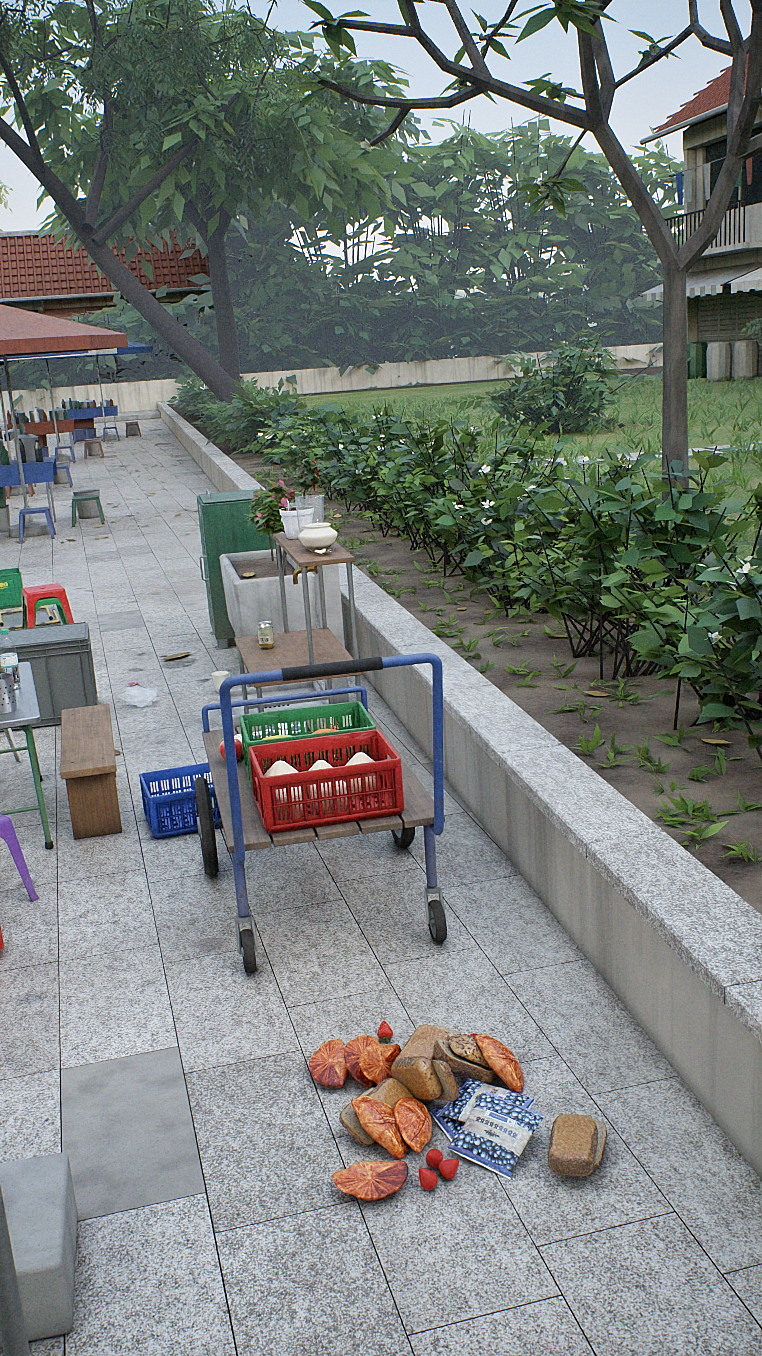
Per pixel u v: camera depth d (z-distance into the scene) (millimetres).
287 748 3672
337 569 5904
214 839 4041
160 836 4544
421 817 3470
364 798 3454
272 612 6311
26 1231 2302
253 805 3651
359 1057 2987
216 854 4062
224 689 3105
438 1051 2898
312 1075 2973
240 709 6013
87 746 4721
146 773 4772
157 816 4527
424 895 3624
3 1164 2501
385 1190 2549
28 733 4448
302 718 4007
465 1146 2659
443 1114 2763
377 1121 2690
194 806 4565
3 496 13311
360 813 3466
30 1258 2232
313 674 3137
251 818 3551
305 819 3437
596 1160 2580
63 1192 2408
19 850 4064
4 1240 1821
